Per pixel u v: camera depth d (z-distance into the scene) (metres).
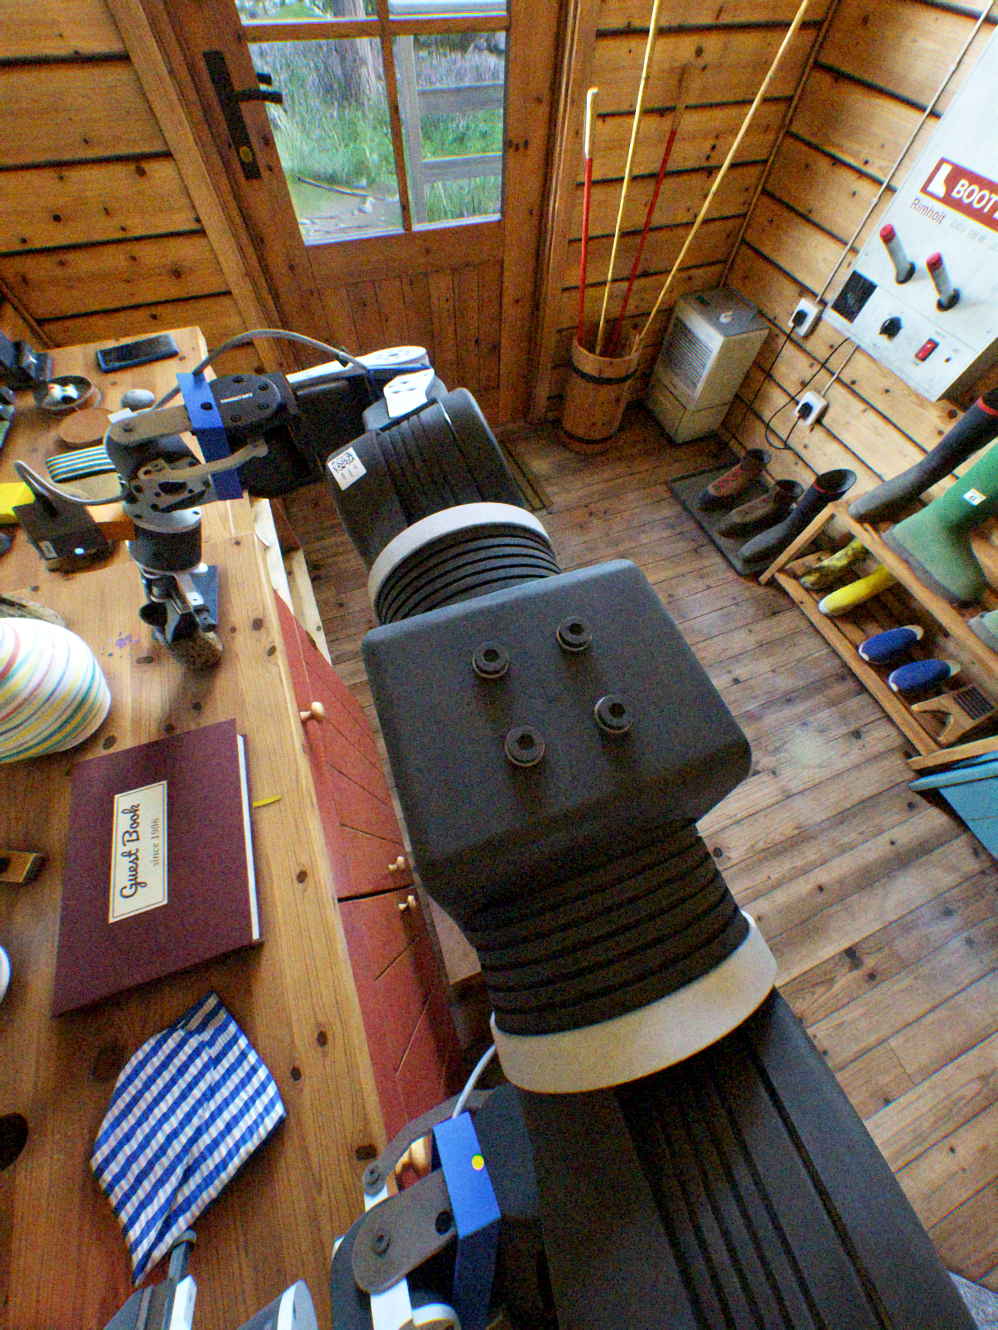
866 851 1.280
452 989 1.102
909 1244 0.094
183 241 1.171
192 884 0.420
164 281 1.222
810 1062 0.118
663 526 1.828
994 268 1.059
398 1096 0.505
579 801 0.125
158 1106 0.362
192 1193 0.340
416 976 0.797
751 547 1.713
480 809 0.124
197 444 0.817
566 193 1.382
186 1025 0.389
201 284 1.255
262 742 0.510
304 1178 0.352
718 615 1.636
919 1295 0.091
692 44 1.215
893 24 1.159
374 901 0.688
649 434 2.090
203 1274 0.328
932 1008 1.115
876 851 1.281
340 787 0.720
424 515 0.221
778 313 1.668
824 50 1.304
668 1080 0.130
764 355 1.772
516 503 0.220
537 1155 0.125
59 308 1.190
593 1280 0.104
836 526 1.723
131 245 1.144
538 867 0.127
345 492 0.218
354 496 0.216
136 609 0.585
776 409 1.798
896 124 1.214
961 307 1.132
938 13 1.086
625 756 0.132
